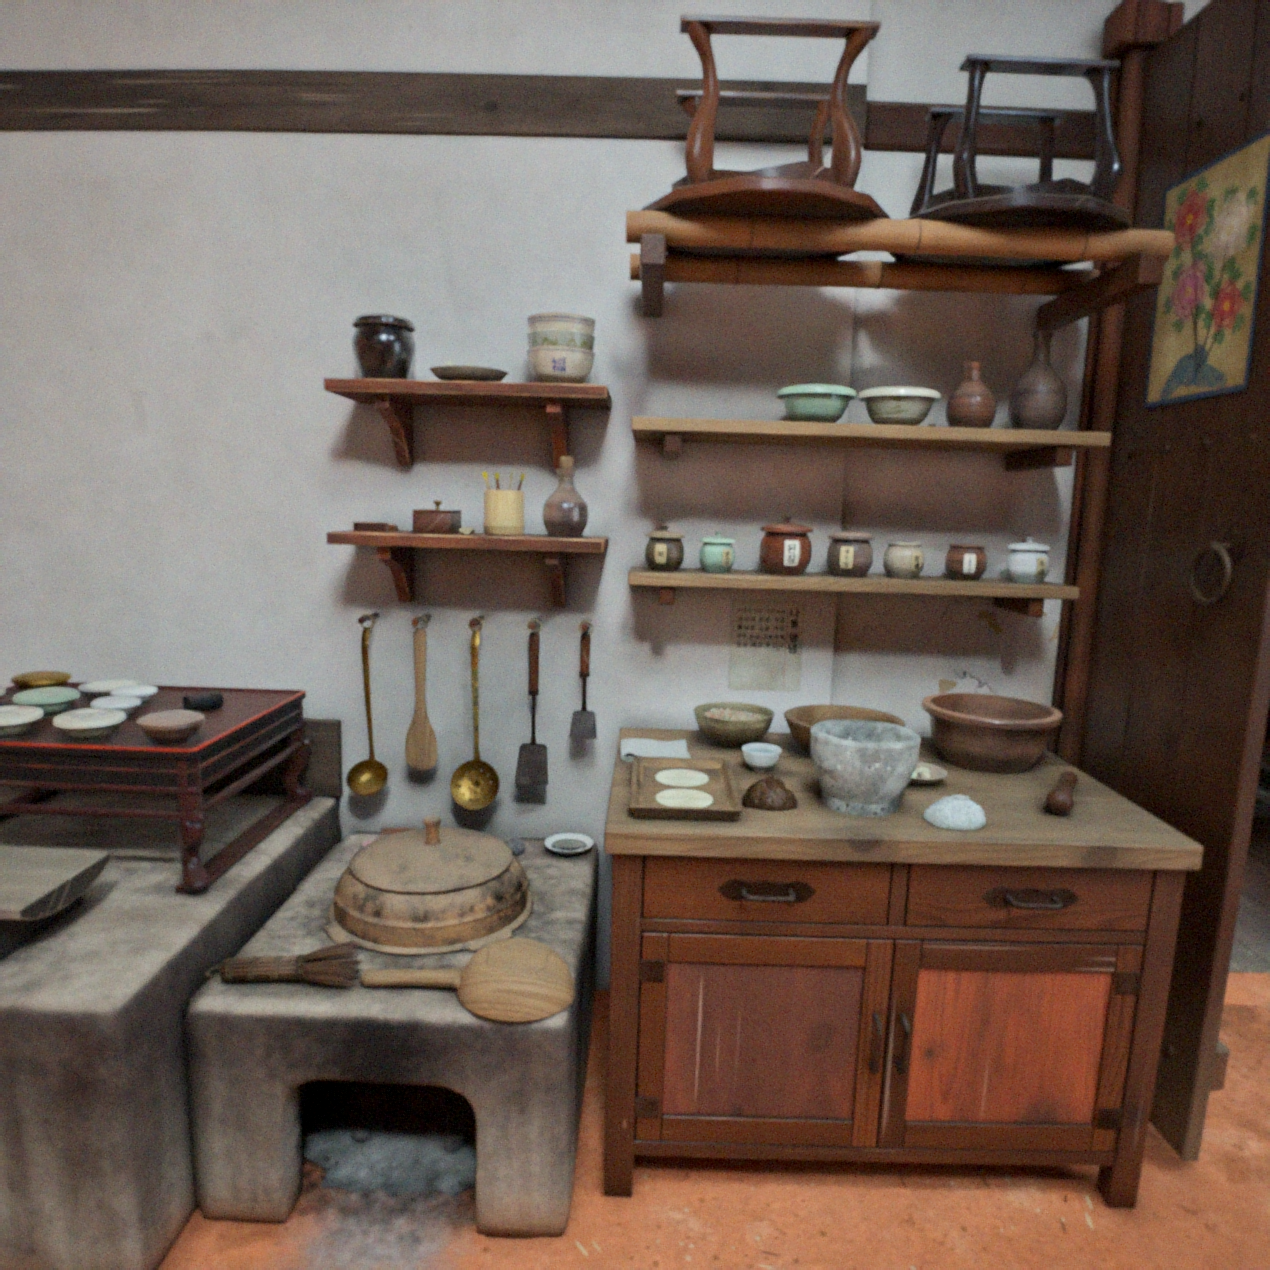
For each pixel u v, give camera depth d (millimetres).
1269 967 2145
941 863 1272
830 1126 1355
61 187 1733
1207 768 1415
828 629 1851
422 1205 1345
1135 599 1635
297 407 1794
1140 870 1287
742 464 1802
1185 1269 1256
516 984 1238
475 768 1854
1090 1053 1339
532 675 1801
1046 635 1863
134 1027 1136
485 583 1844
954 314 1767
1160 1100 1502
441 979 1292
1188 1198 1393
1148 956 1306
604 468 1806
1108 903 1296
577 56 1688
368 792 1842
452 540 1632
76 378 1789
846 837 1268
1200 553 1393
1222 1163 1473
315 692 1883
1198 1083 1414
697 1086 1354
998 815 1376
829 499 1811
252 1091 1259
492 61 1691
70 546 1841
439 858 1508
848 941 1308
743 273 1639
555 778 1906
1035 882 1292
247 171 1726
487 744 1895
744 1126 1357
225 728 1533
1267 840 3027
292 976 1290
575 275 1750
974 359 1780
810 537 1823
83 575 1850
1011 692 1882
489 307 1761
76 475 1819
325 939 1445
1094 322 1753
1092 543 1762
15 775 1384
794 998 1330
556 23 1679
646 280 1470
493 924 1468
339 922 1477
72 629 1868
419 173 1723
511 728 1890
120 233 1745
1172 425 1531
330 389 1594
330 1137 1483
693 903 1302
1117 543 1700
